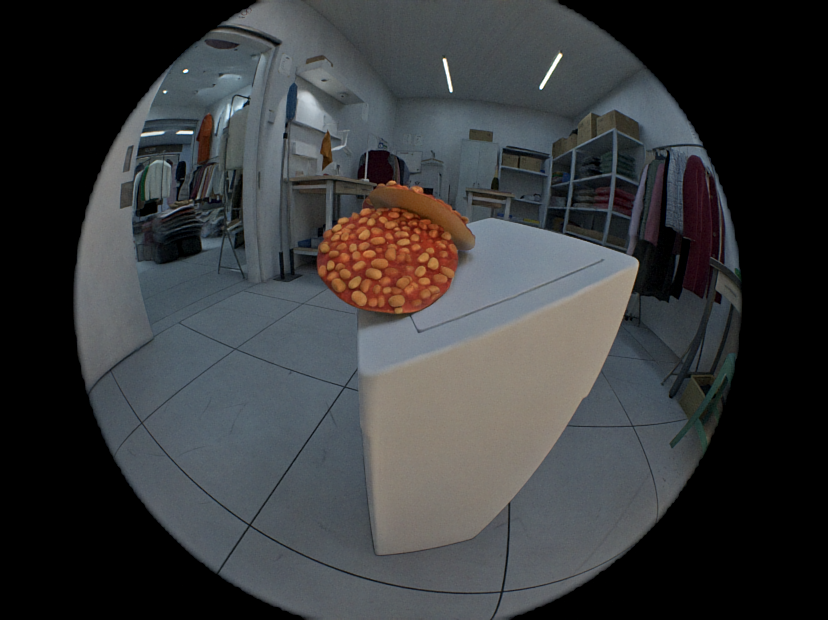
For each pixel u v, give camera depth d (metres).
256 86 1.236
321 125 2.049
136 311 0.787
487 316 0.167
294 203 2.081
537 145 3.654
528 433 0.222
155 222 2.058
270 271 1.957
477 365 0.161
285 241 2.080
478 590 0.262
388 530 0.280
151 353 0.817
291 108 1.514
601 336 0.182
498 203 2.137
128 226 0.655
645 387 0.885
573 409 0.226
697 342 0.632
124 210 0.598
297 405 0.777
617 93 1.615
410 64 2.579
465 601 0.233
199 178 3.578
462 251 0.300
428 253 0.221
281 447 0.607
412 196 0.221
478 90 3.186
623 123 1.483
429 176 4.347
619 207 1.895
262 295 1.620
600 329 0.178
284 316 1.369
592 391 0.907
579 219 3.349
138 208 2.023
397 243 0.223
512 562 0.325
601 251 0.199
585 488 0.486
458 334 0.159
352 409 0.799
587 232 2.329
